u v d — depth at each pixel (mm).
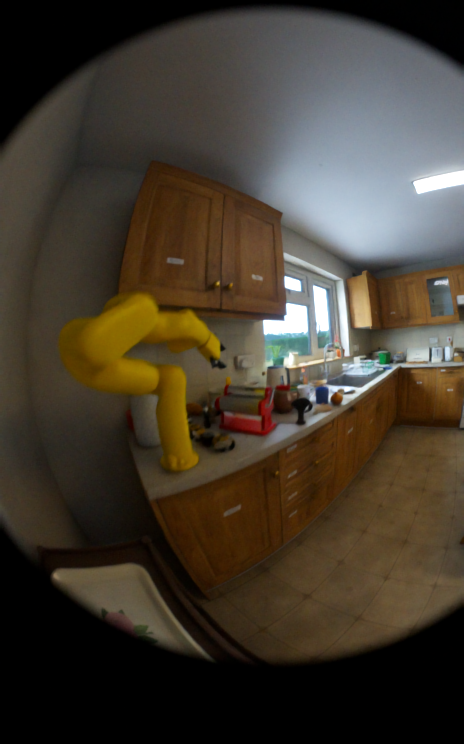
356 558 591
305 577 521
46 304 549
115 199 773
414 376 2208
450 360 1951
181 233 794
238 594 404
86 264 704
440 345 2362
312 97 487
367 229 1820
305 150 886
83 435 628
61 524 249
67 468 506
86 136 375
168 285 761
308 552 716
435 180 836
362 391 1303
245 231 1063
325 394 1116
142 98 332
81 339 216
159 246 723
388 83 284
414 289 2415
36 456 339
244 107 555
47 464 411
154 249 708
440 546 411
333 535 831
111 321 264
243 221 1057
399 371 2366
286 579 518
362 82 331
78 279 677
